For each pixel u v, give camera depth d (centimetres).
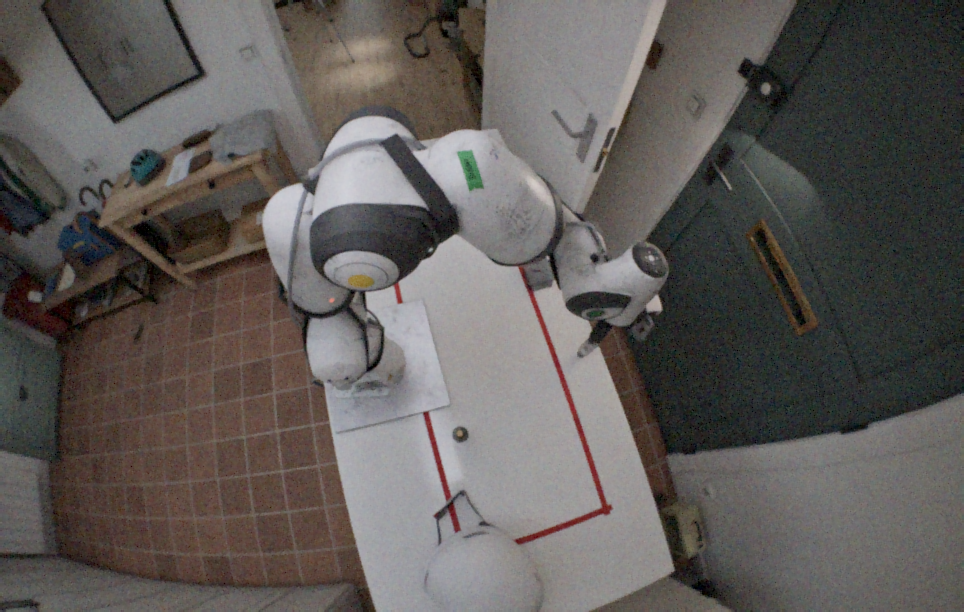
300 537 135.3
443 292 101.5
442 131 234.3
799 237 68.7
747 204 83.2
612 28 61.1
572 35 76.2
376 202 27.6
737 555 101.7
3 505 66.7
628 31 57.3
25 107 53.9
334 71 273.5
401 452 84.3
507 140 149.0
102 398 152.8
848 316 57.6
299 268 37.0
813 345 69.3
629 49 59.9
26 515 84.6
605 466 83.4
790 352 77.7
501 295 101.4
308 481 145.8
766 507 88.5
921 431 34.6
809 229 64.8
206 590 110.9
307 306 45.4
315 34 314.3
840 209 54.0
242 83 114.8
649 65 100.1
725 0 59.1
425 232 30.3
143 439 146.4
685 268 120.1
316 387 163.3
